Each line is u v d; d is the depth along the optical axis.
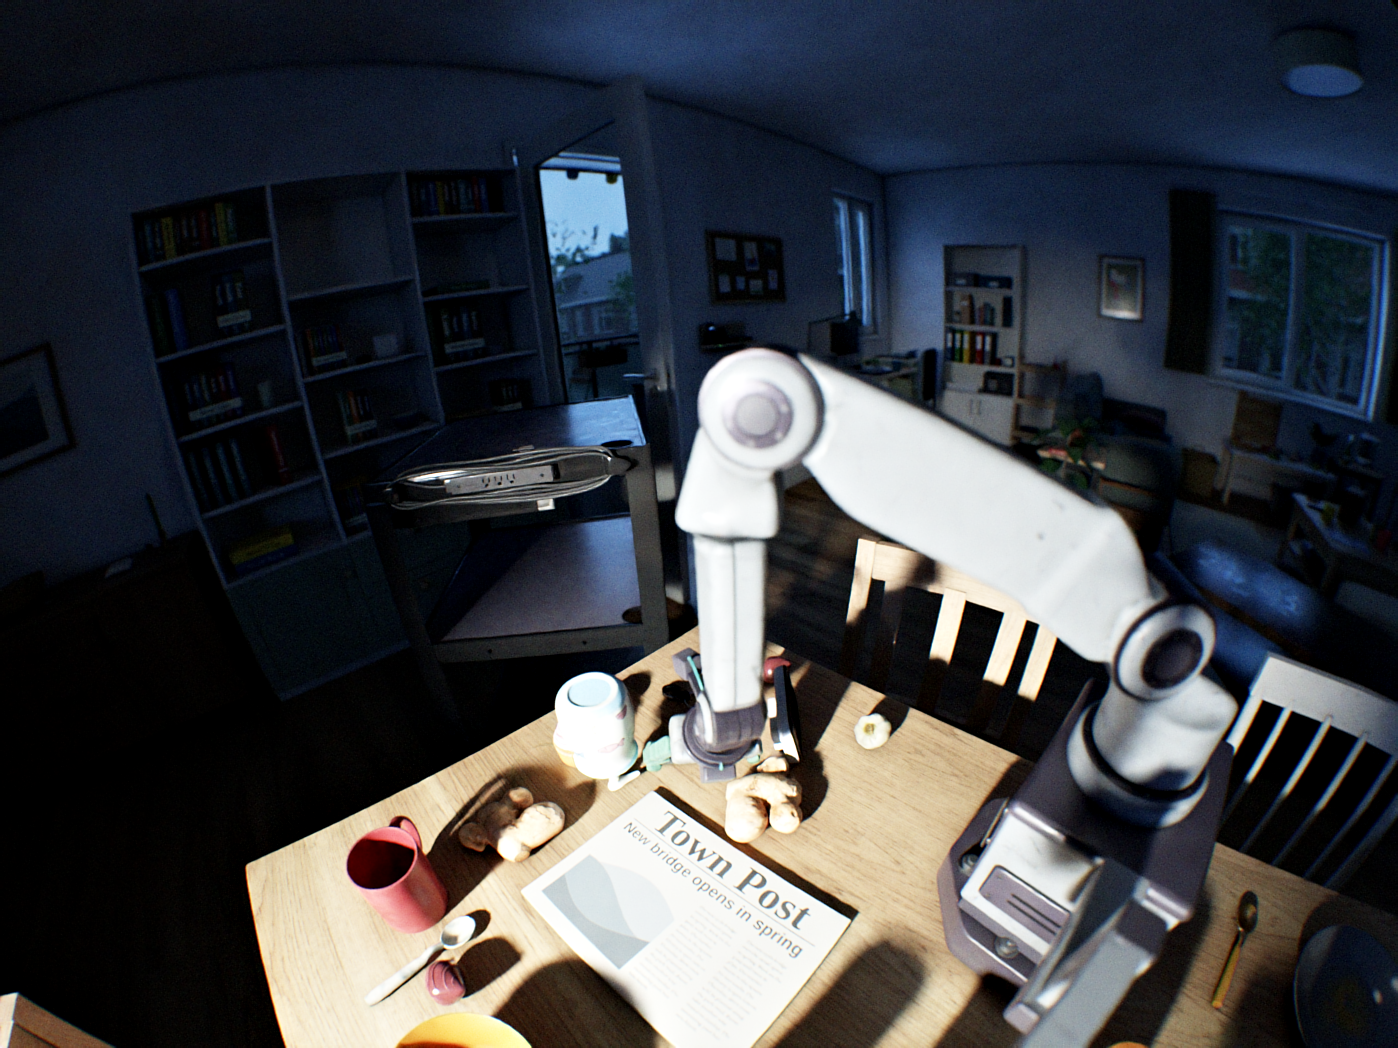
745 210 3.251
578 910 0.449
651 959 0.393
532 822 0.529
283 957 0.380
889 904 0.408
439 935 0.428
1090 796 0.261
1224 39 0.675
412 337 2.046
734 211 3.190
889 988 0.329
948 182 3.822
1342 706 0.288
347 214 1.790
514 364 2.492
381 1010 0.343
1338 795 0.579
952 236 4.043
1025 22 1.233
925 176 3.967
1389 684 0.463
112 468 1.472
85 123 0.959
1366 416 1.485
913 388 4.343
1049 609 0.239
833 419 0.255
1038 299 3.642
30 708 1.097
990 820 0.423
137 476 1.551
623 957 0.397
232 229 1.366
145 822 1.245
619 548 1.452
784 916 0.416
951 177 3.776
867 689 0.711
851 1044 0.290
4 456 1.133
